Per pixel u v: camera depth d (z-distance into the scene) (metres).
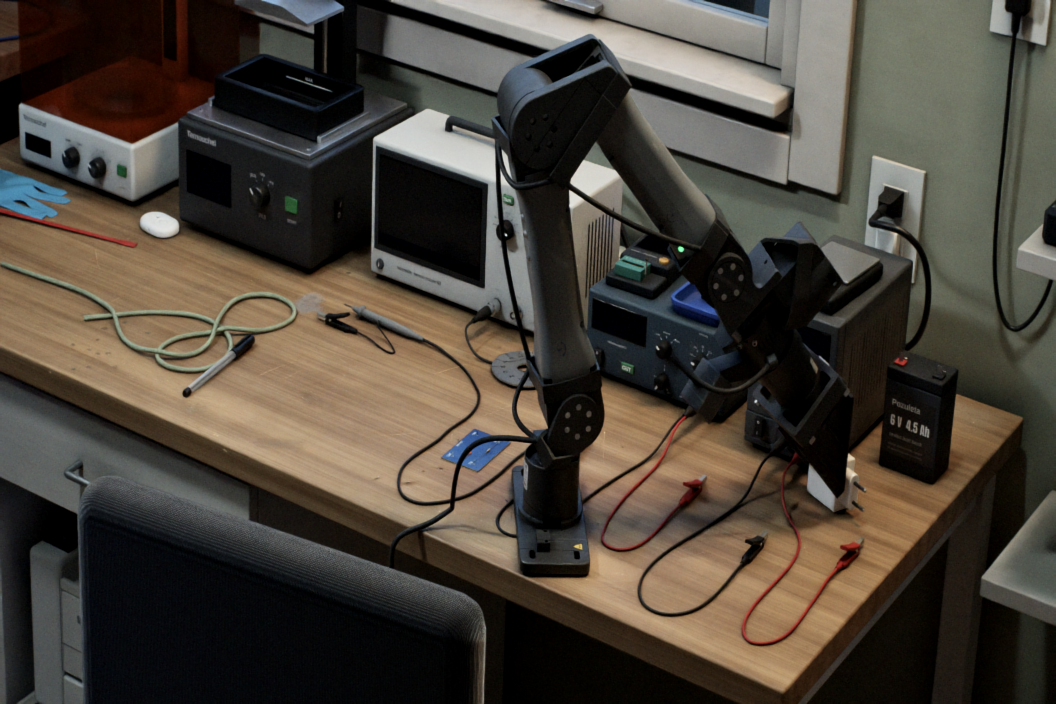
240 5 2.994
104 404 2.688
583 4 2.999
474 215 2.852
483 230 2.851
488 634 3.171
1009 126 2.686
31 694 3.014
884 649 2.967
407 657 1.872
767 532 2.477
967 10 2.678
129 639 2.001
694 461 2.618
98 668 2.027
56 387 2.728
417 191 2.894
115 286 2.917
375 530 2.495
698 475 2.591
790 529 2.502
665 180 2.346
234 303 2.895
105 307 2.857
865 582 2.419
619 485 2.563
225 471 2.603
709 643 2.306
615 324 2.741
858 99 2.788
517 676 3.335
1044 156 2.670
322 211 2.960
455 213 2.868
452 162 2.860
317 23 3.092
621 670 3.222
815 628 2.340
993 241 2.716
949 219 2.760
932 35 2.711
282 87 3.101
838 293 2.570
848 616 2.363
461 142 2.917
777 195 2.885
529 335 2.864
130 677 2.013
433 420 2.666
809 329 2.562
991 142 2.704
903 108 2.757
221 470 2.607
